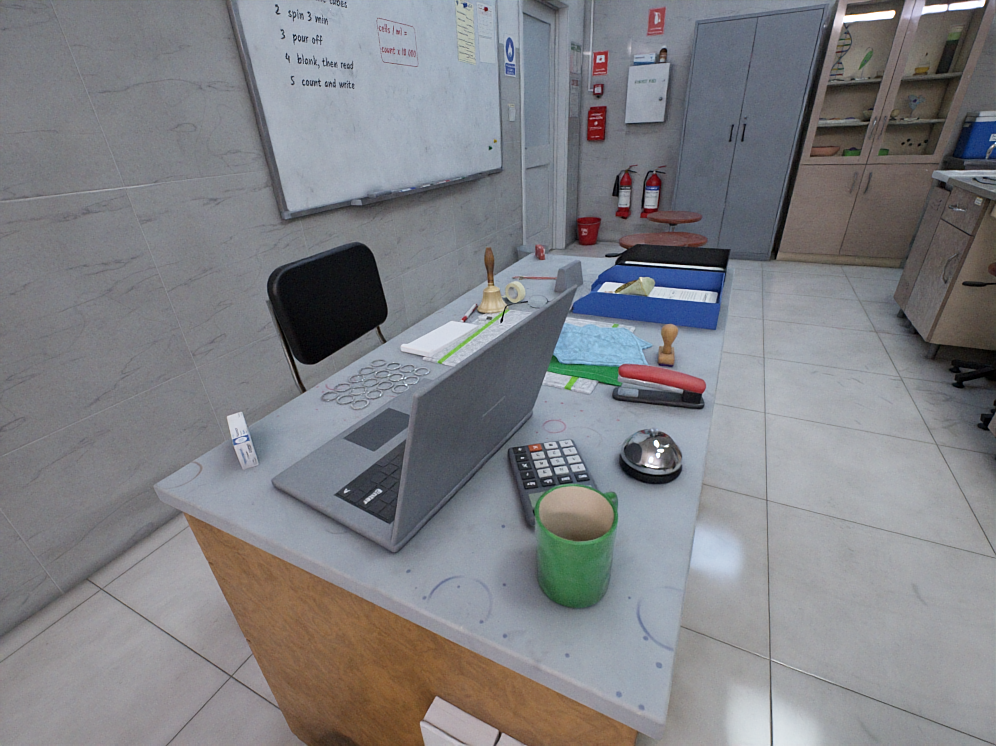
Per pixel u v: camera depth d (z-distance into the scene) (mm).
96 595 1385
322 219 2021
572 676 404
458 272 3116
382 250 2402
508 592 480
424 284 2789
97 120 1273
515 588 483
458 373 429
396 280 2546
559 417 761
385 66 2174
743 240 4198
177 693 1128
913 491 1610
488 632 443
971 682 1071
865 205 3710
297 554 539
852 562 1369
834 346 2621
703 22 3657
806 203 3874
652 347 978
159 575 1439
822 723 1013
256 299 1802
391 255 2472
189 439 1660
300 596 617
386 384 887
